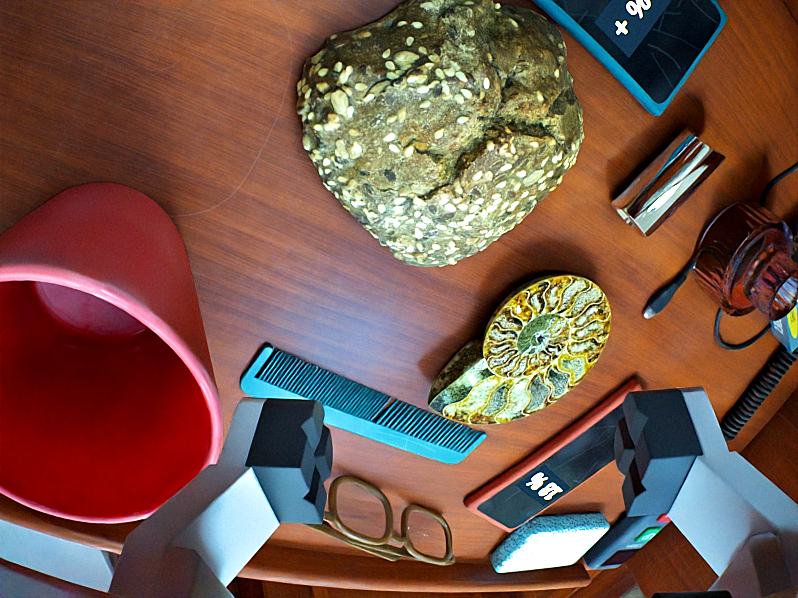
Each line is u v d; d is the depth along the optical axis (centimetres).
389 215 20.8
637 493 8.6
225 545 8.3
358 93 18.4
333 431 31.3
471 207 20.7
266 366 27.0
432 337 29.3
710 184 28.8
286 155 21.6
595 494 45.4
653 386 38.4
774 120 27.5
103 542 28.3
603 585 161.8
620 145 25.7
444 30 18.2
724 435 44.8
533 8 20.6
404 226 21.4
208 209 21.9
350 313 26.9
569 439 37.1
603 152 25.6
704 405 8.6
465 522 41.3
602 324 30.2
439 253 22.8
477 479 38.2
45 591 5.6
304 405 9.5
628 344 34.5
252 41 18.5
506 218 21.9
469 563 46.1
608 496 46.5
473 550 44.7
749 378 43.3
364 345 28.3
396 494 36.5
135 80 17.9
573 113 21.1
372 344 28.4
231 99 19.6
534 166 20.5
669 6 20.8
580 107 22.1
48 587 5.7
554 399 32.7
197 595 6.7
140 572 6.7
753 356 41.4
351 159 19.7
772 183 28.5
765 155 28.8
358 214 21.7
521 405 32.0
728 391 43.1
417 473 35.7
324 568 37.2
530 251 27.9
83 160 18.8
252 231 23.0
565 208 26.9
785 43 24.4
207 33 17.8
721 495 7.4
